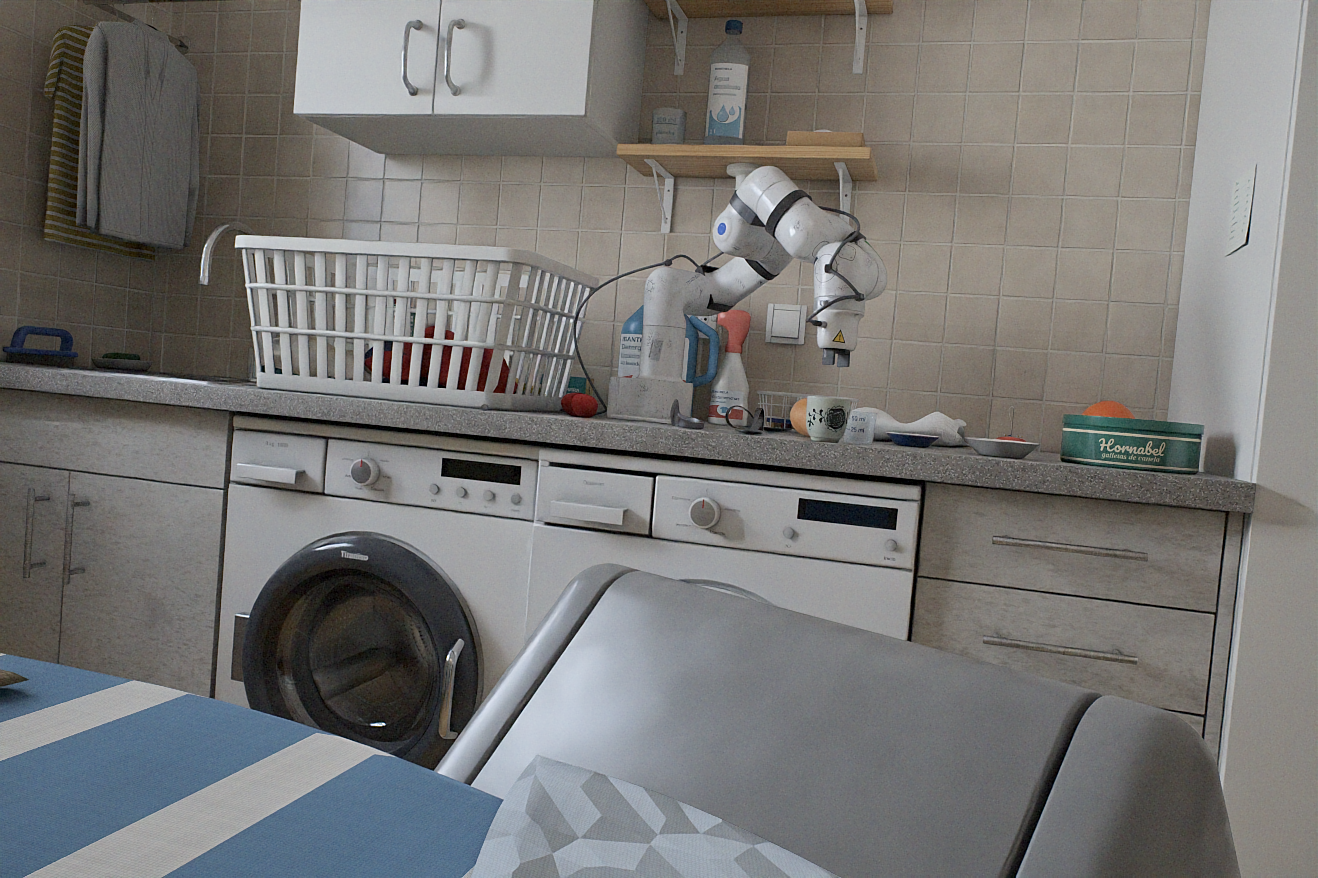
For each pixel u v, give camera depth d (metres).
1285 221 1.321
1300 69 1.314
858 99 2.060
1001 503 1.443
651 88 2.181
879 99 2.049
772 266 1.769
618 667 0.509
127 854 0.137
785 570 1.510
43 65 2.193
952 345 2.019
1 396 1.945
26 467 1.931
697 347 2.069
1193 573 1.376
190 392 1.776
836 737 0.418
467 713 1.657
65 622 1.911
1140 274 1.920
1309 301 1.315
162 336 2.544
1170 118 1.902
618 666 0.509
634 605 0.535
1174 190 1.902
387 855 0.143
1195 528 1.374
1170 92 1.903
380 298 1.726
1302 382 1.318
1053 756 0.369
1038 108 1.966
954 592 1.463
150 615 1.856
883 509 1.464
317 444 1.754
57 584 1.914
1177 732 0.360
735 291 1.849
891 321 2.049
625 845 0.151
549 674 0.530
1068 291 1.956
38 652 1.930
